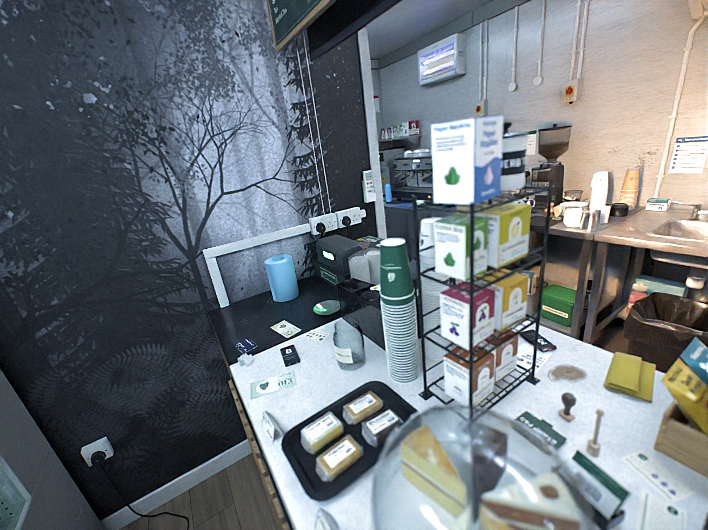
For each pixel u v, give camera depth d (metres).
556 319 2.150
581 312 1.962
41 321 1.125
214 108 1.258
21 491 0.996
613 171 2.200
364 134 1.653
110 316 1.234
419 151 3.222
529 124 2.576
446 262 0.626
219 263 1.410
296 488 0.620
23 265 1.065
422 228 0.804
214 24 1.193
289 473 0.651
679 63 1.798
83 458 1.301
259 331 1.204
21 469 1.011
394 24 2.733
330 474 0.613
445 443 0.558
